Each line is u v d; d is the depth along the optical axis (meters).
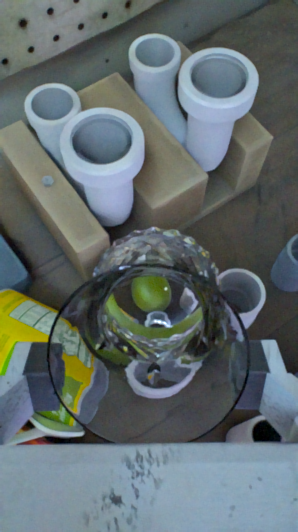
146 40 0.402
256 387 0.148
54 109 0.401
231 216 0.458
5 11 0.370
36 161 0.390
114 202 0.354
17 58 0.409
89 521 0.097
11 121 0.490
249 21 0.561
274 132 0.498
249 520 0.098
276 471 0.107
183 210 0.413
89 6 0.410
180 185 0.383
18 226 0.451
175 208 0.399
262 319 0.416
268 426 0.314
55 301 0.421
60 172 0.386
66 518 0.098
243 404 0.152
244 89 0.330
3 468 0.107
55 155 0.403
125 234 0.435
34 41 0.405
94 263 0.391
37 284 0.427
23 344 0.153
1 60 0.401
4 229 0.449
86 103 0.415
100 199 0.349
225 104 0.325
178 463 0.108
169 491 0.102
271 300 0.424
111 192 0.340
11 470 0.106
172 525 0.097
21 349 0.151
